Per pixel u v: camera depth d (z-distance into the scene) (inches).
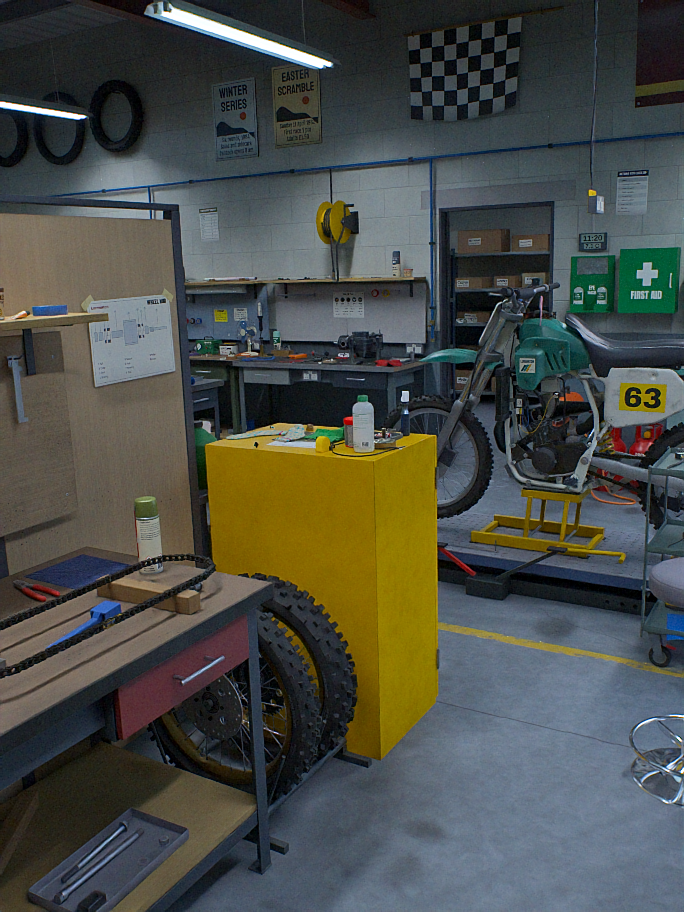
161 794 94.55
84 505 102.44
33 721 62.83
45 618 80.84
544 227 386.03
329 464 109.56
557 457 170.83
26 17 282.05
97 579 85.71
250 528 118.47
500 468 275.37
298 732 96.33
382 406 287.47
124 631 77.37
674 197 228.52
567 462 169.02
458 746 117.87
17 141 342.87
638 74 226.59
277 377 276.23
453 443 187.76
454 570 177.17
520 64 241.92
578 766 112.16
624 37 226.70
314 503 112.02
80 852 84.19
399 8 256.58
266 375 276.18
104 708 72.32
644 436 237.32
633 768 110.81
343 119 273.45
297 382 278.41
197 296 316.51
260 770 91.99
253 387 313.48
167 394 113.30
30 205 353.60
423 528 120.54
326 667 103.88
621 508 227.15
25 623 79.80
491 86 246.04
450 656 145.04
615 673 137.03
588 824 100.47
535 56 239.38
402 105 262.38
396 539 113.45
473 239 387.54
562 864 93.91
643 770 109.94
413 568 118.81
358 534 109.46
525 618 159.41
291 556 115.77
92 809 92.20
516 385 176.79
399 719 119.10
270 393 307.59
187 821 89.74
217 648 82.40
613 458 164.42
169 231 110.97
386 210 272.25
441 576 179.03
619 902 87.95
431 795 107.13
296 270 293.93
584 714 124.99
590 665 140.05
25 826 88.95
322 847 98.11
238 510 118.92
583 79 234.15
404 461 113.53
